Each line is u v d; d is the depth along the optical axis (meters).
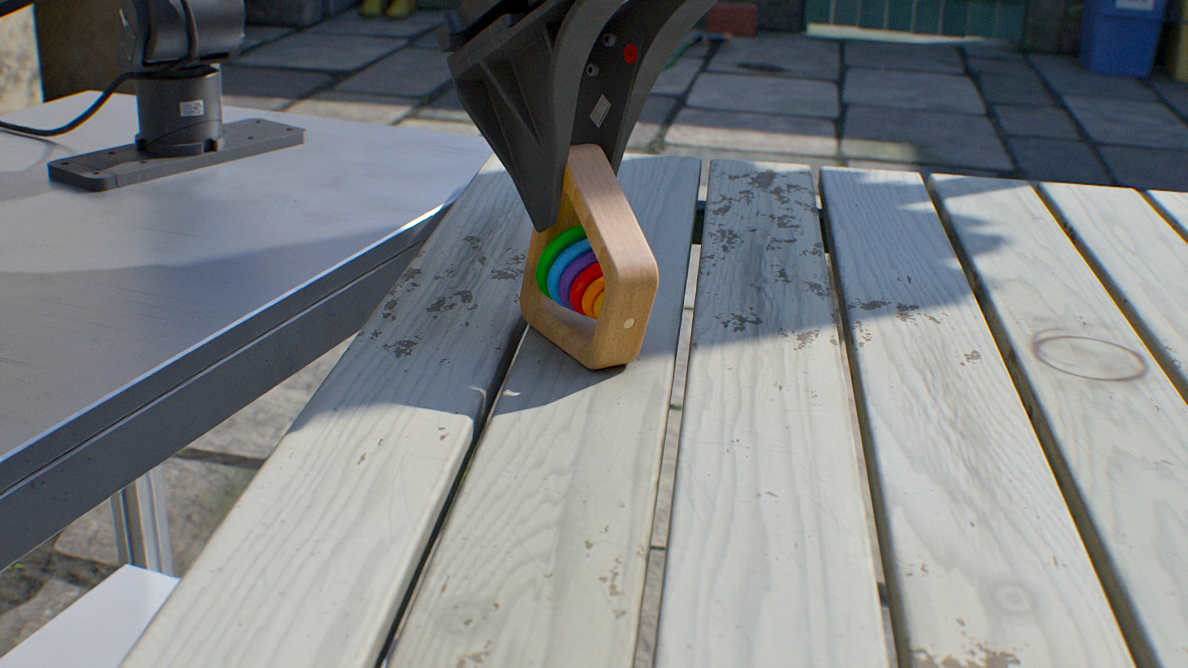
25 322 0.690
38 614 1.603
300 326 0.765
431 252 0.730
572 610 0.415
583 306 0.579
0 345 0.660
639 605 0.423
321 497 0.475
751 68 5.109
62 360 0.646
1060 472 0.528
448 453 0.510
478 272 0.702
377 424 0.531
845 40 5.848
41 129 1.051
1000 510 0.484
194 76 0.962
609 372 0.587
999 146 4.092
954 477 0.507
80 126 1.091
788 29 5.963
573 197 0.571
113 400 0.615
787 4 5.919
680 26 0.563
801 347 0.623
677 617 0.414
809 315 0.662
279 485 0.481
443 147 1.058
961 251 0.784
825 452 0.523
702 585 0.431
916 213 0.837
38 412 0.592
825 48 5.617
